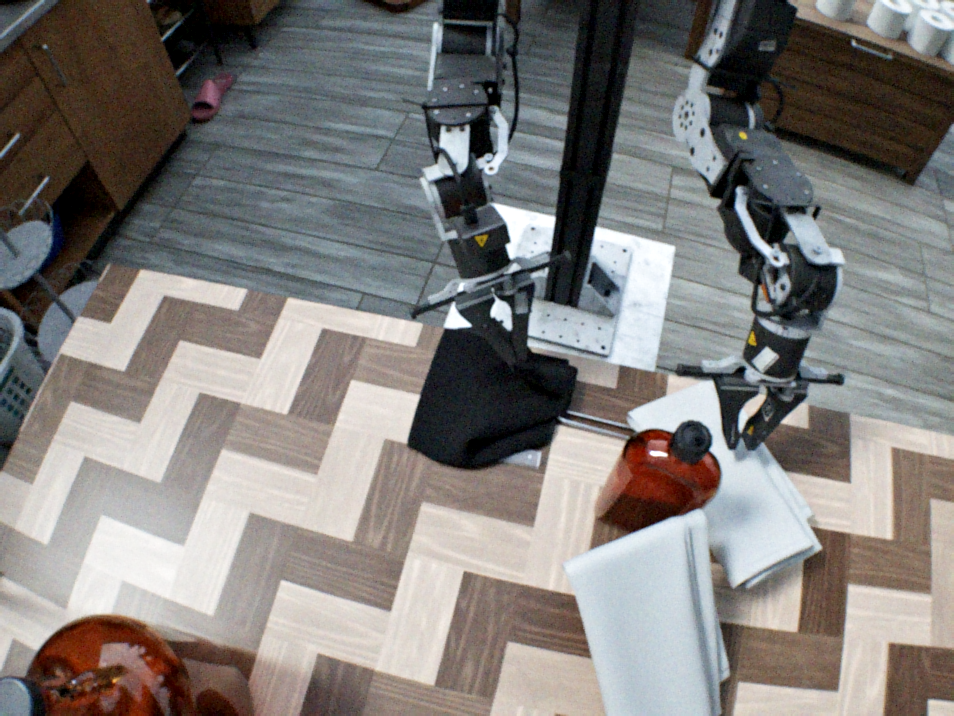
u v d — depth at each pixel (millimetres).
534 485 688
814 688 566
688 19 2384
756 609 613
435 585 636
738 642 597
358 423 726
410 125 2024
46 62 1274
